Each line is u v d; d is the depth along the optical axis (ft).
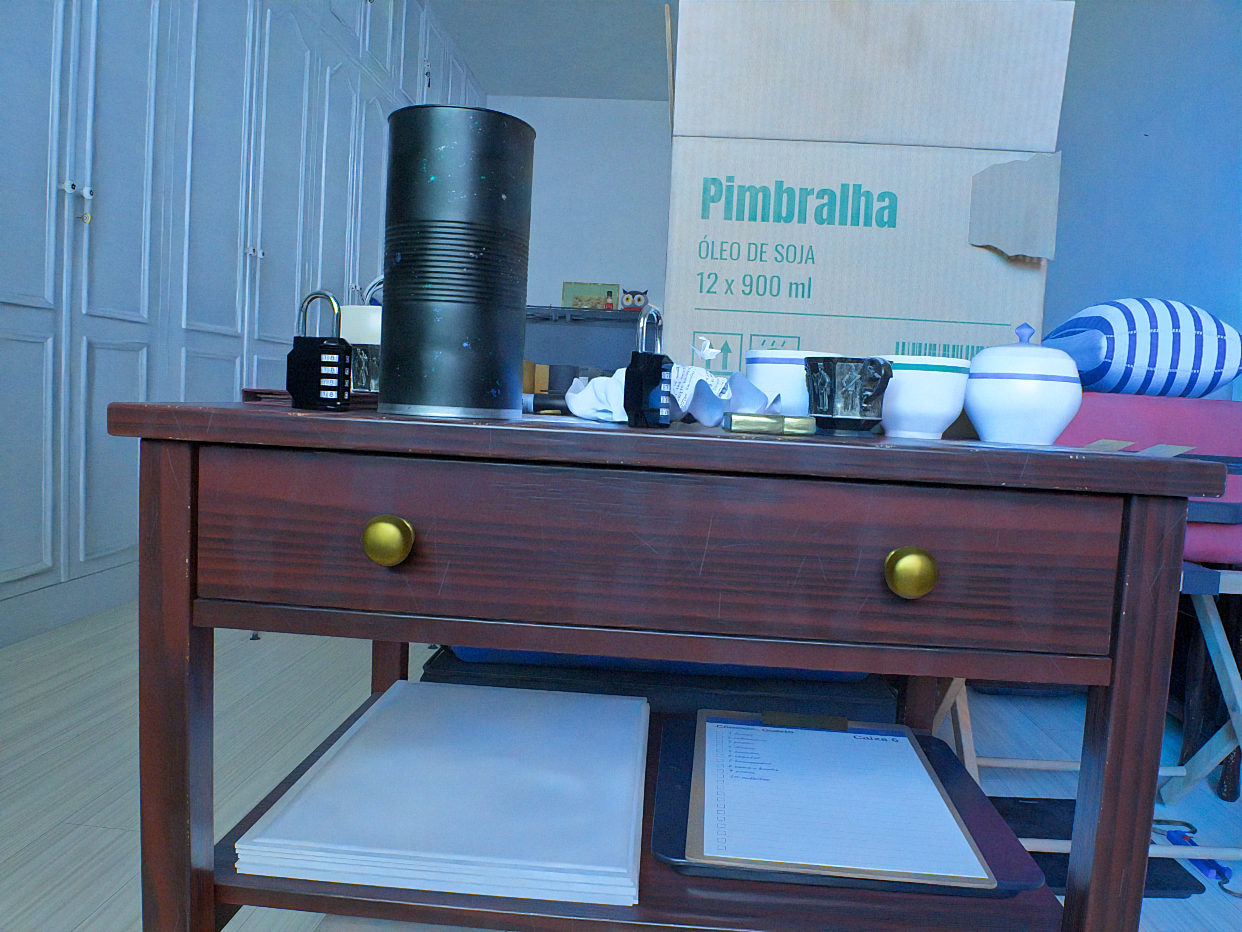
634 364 1.823
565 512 1.831
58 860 3.883
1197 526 3.780
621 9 16.853
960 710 4.365
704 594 1.828
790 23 2.475
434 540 1.849
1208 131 8.497
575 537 1.833
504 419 1.970
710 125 2.562
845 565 1.809
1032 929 2.029
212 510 1.869
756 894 2.140
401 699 3.167
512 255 1.929
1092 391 4.173
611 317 4.276
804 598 1.818
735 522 1.814
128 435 1.803
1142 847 1.805
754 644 1.836
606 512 1.826
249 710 5.887
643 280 22.339
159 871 1.919
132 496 8.469
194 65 8.968
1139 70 9.909
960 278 2.554
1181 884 4.043
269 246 11.027
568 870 2.076
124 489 8.334
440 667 3.950
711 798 2.461
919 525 1.796
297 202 11.748
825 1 2.453
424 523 1.847
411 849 2.126
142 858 1.919
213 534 1.872
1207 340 3.842
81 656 6.763
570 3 16.698
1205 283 8.468
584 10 16.980
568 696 3.304
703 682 3.924
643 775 2.687
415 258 1.862
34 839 4.043
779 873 2.129
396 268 1.892
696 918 2.026
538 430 1.756
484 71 20.538
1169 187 9.194
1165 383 3.915
